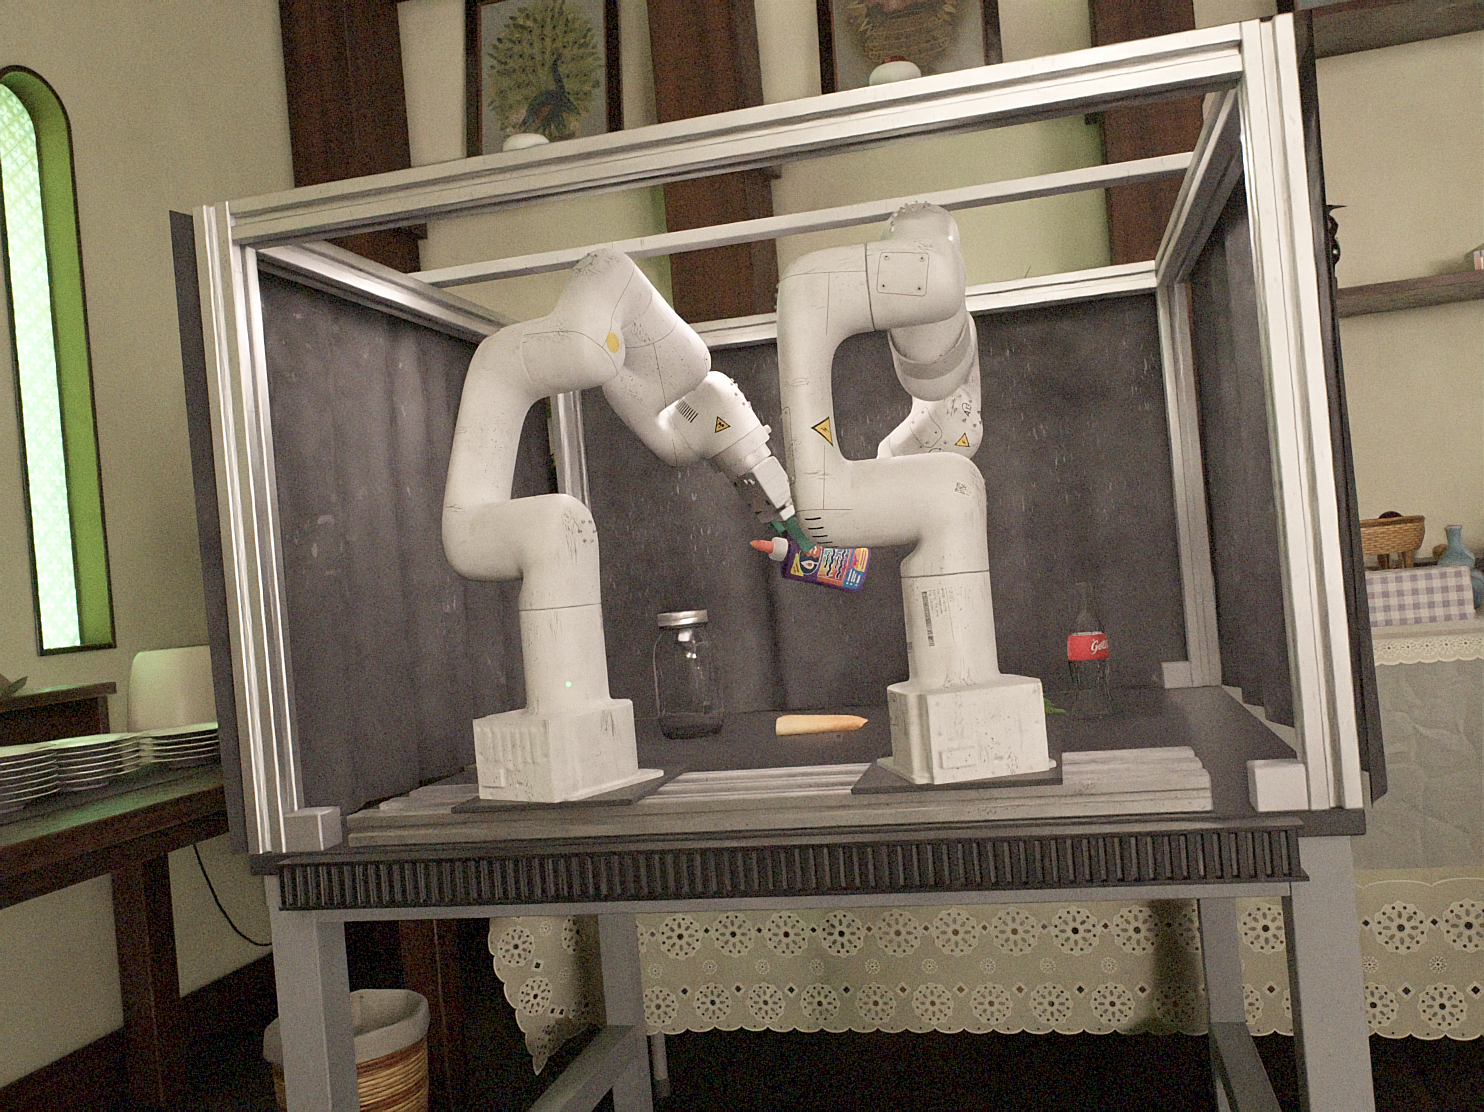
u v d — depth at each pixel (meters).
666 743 1.745
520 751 1.156
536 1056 2.193
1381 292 2.661
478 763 1.192
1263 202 0.993
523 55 3.391
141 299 2.740
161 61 2.867
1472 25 2.804
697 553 2.058
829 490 1.120
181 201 2.891
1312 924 1.004
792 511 1.464
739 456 1.460
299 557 1.377
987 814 1.062
